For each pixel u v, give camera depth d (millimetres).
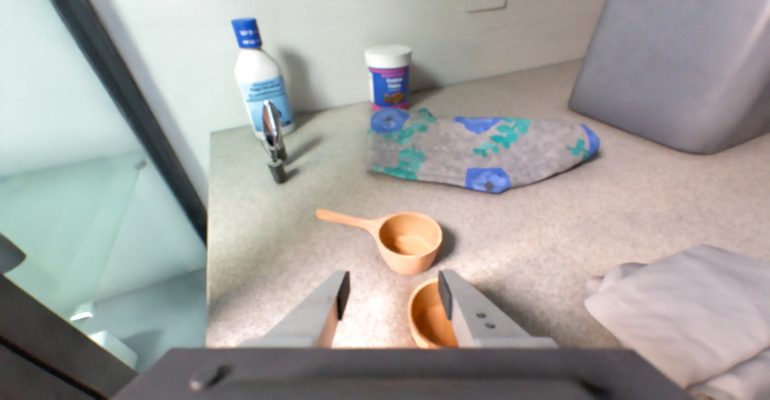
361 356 81
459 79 629
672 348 160
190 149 498
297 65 490
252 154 426
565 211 304
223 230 305
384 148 392
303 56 486
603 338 203
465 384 54
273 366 78
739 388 146
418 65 574
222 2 409
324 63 504
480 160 349
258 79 406
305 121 507
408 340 208
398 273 253
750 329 158
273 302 237
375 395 50
